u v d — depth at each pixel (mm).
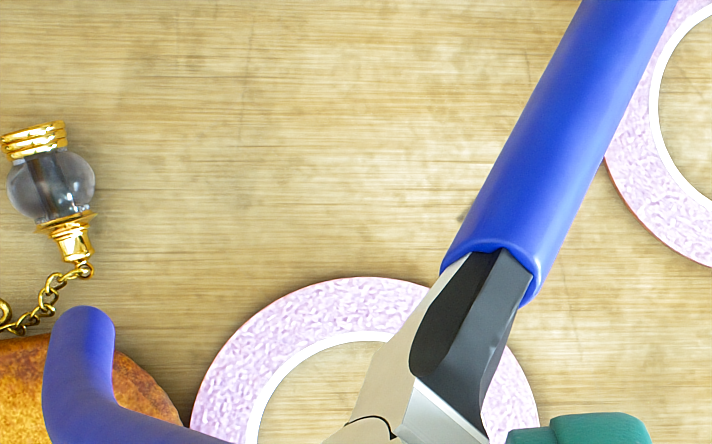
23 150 464
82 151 490
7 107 485
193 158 496
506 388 515
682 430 534
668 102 525
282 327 499
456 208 514
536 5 515
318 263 506
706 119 528
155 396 481
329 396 510
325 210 506
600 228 524
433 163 511
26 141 463
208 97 496
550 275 521
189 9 493
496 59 513
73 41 487
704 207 524
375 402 111
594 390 527
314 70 502
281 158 502
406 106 508
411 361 112
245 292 502
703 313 533
